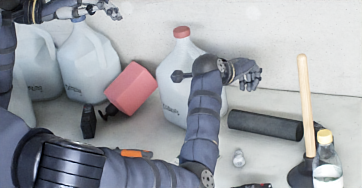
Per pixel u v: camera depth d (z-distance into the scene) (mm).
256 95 2257
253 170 1944
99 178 1328
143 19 2376
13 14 1665
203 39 2316
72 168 1292
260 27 2209
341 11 2072
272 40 2213
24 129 1350
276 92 2253
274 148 2011
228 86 2329
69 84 2371
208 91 1712
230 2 2211
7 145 1320
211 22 2273
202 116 1673
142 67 2254
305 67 1721
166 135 2151
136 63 2282
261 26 2206
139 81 2245
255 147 2030
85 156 1299
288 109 2163
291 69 2234
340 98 2167
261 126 2041
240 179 1921
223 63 1801
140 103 2272
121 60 2497
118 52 2485
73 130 2257
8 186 1335
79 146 1304
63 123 2301
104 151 1382
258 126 2046
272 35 2205
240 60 1905
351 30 2087
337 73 2174
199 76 1747
